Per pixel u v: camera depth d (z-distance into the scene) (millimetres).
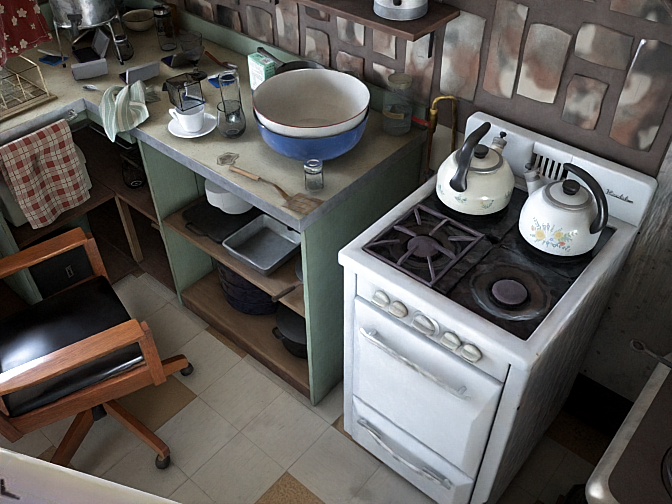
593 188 1425
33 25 936
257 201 1753
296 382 2308
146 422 2248
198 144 1936
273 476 2094
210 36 2457
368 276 1514
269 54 2160
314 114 1974
